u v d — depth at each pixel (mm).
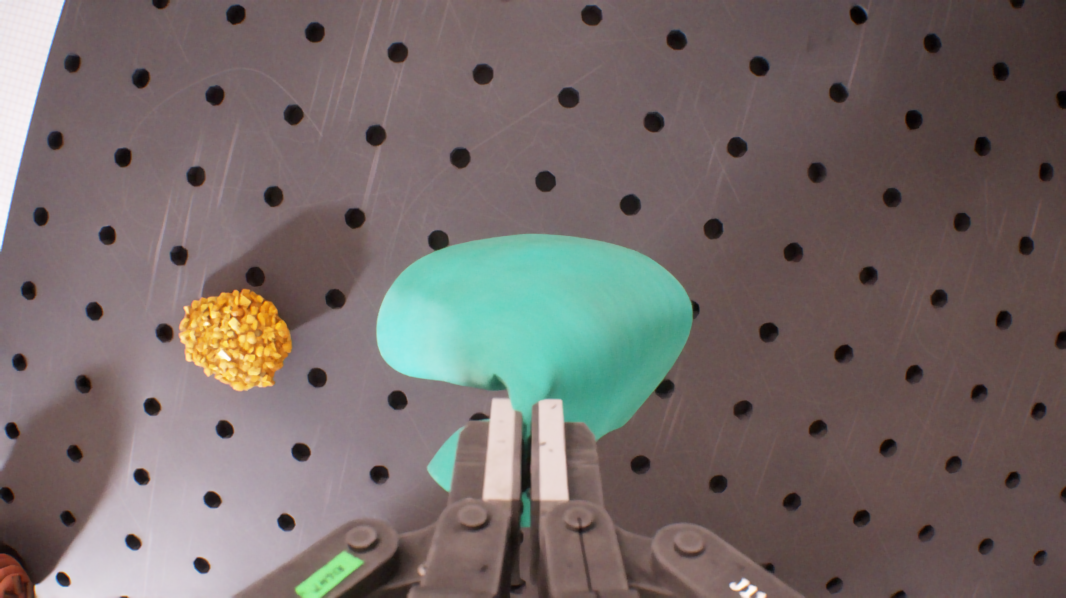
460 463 144
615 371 201
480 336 186
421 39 402
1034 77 399
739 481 437
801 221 414
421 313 232
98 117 409
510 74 404
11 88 406
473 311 201
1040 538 442
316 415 434
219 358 407
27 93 407
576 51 402
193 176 423
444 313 215
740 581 108
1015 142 405
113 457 440
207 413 435
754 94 404
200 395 433
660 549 115
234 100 408
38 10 399
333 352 428
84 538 449
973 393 440
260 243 419
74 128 410
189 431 436
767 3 396
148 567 451
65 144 412
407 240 418
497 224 416
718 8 397
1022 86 400
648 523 441
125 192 416
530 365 167
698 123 407
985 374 426
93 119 410
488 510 124
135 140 411
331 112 408
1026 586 447
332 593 106
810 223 414
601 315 204
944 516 439
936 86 401
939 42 399
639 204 420
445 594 100
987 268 416
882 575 445
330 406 433
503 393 430
